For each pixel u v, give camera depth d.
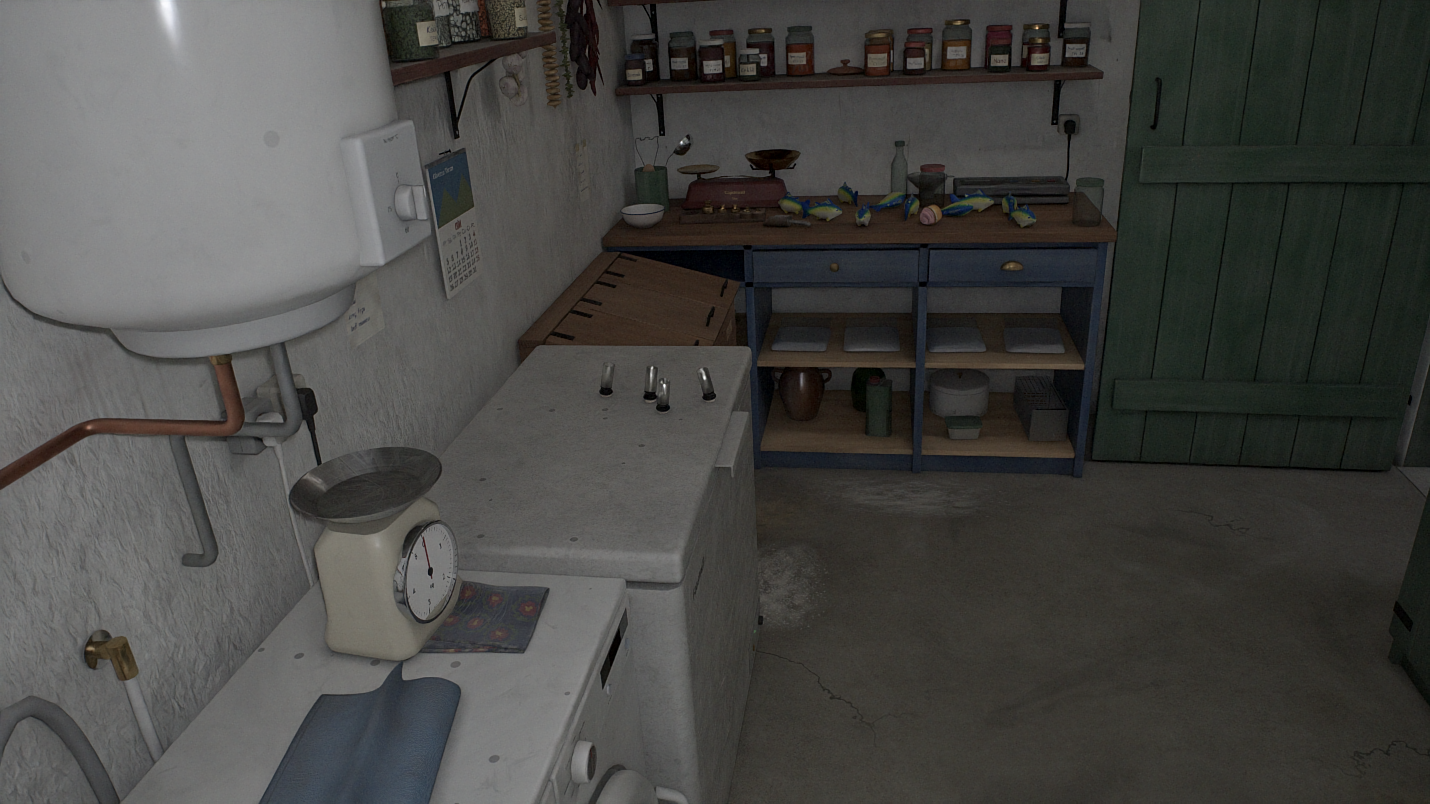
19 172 0.811
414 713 1.156
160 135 0.803
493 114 2.333
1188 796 2.080
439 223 2.012
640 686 1.641
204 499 1.344
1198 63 2.872
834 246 3.176
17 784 1.038
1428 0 2.682
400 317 1.899
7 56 0.767
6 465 1.024
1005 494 3.298
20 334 1.039
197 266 0.850
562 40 2.823
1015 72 3.159
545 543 1.576
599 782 1.384
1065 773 2.165
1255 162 2.932
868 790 2.157
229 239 0.854
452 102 2.084
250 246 0.865
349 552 1.270
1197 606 2.679
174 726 1.286
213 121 0.818
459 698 1.228
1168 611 2.668
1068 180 3.476
